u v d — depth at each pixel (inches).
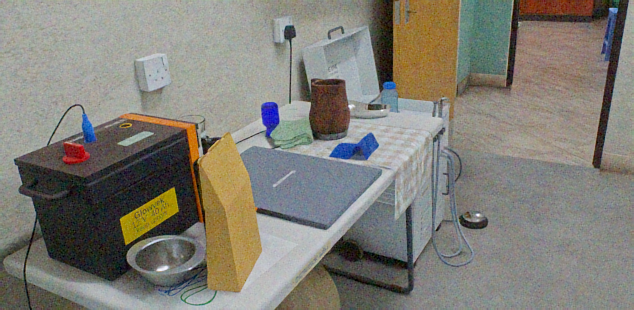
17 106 44.91
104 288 39.96
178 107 61.56
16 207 46.17
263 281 39.60
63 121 48.89
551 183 111.19
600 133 113.31
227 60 67.97
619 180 110.55
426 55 105.22
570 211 100.30
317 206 48.48
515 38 171.93
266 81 76.23
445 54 115.11
